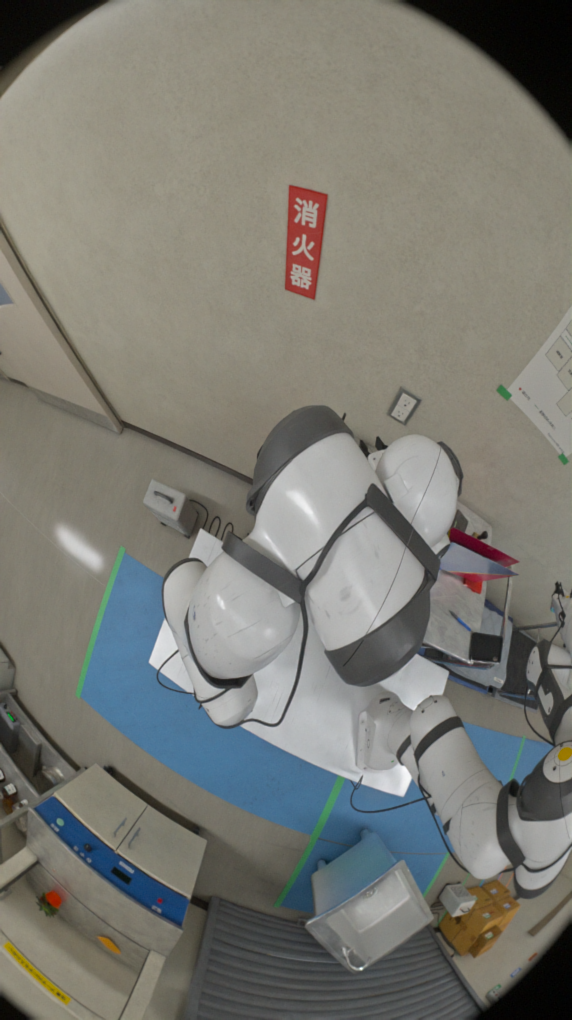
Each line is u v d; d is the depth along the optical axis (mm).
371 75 114
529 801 133
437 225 292
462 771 293
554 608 441
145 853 927
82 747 1487
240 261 574
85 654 1624
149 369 1175
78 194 434
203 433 1511
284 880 1255
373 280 471
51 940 359
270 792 1415
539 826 100
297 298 608
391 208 319
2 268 632
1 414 2131
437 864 1144
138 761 1474
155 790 1431
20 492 1904
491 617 1205
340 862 1126
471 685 1314
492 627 1193
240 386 1029
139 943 555
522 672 1274
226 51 127
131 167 375
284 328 711
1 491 1925
